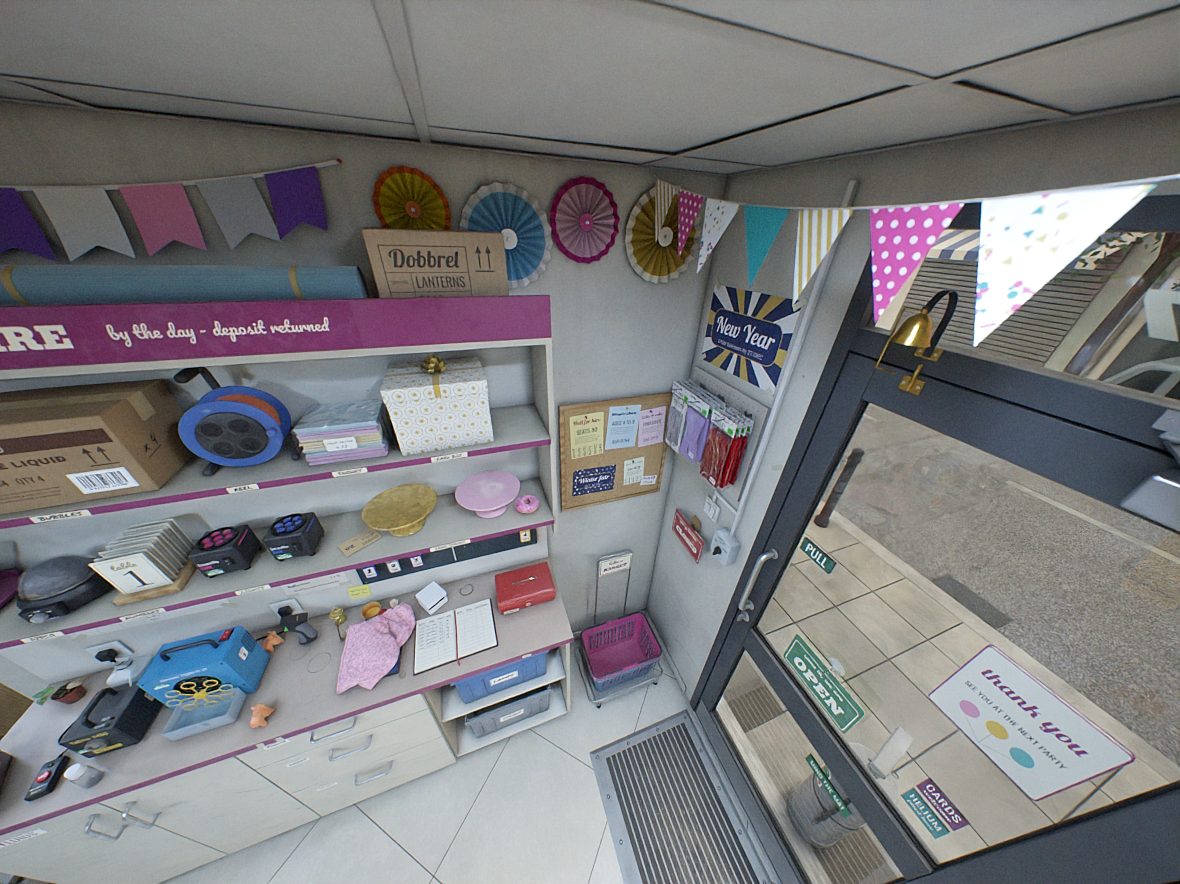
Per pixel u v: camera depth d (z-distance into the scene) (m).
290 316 0.735
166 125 0.722
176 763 1.063
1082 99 0.456
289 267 0.780
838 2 0.286
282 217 0.836
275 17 0.341
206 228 0.815
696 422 1.327
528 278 1.097
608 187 1.050
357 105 0.598
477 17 0.329
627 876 1.474
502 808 1.636
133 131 0.712
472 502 1.202
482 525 1.241
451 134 0.776
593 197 1.043
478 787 1.694
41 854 1.066
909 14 0.297
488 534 1.208
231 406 0.823
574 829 1.588
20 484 0.730
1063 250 0.347
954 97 0.464
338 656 1.338
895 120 0.562
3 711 1.696
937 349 0.702
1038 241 0.360
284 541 1.044
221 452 0.852
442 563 1.542
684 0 0.292
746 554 1.353
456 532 1.209
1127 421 0.510
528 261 1.072
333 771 1.376
